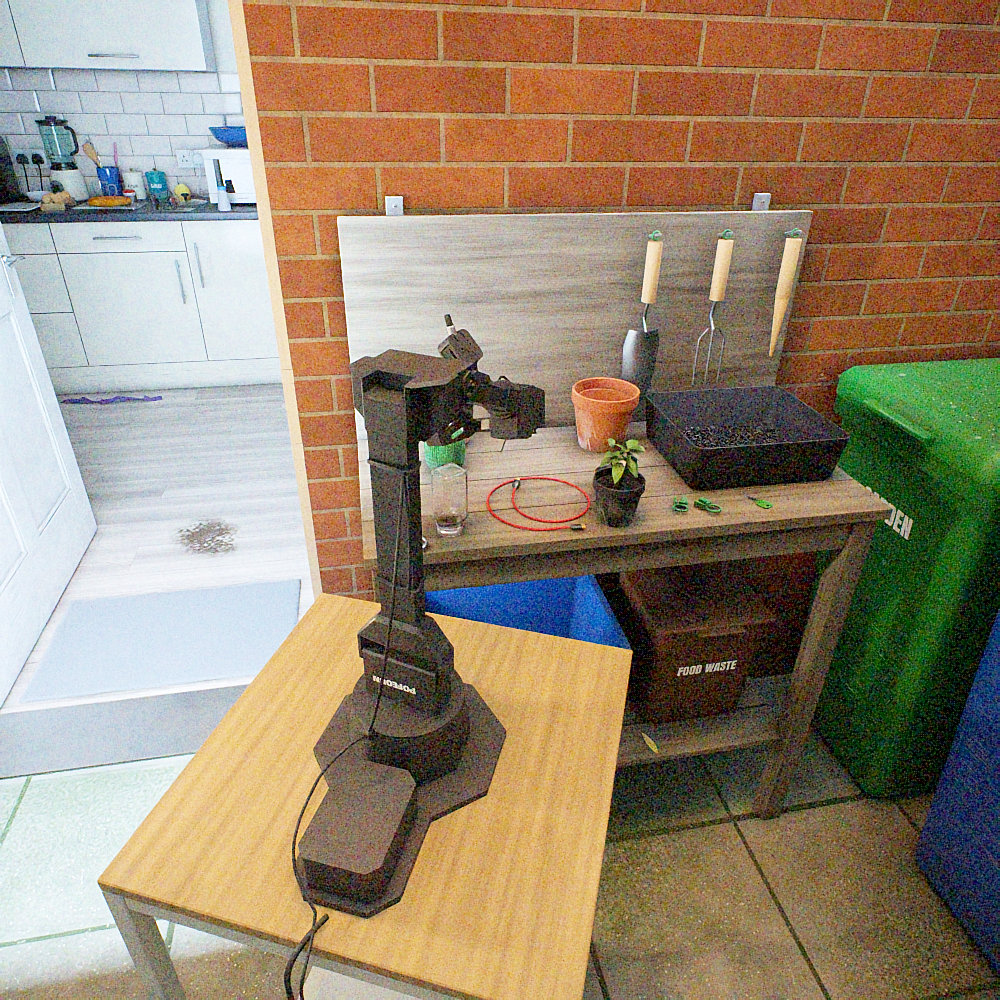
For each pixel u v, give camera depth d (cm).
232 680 201.5
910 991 134.3
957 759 137.4
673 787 172.7
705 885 151.6
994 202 146.5
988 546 127.6
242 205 370.0
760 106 128.5
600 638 151.6
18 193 370.6
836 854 158.2
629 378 143.1
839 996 133.3
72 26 326.2
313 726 84.3
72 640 213.7
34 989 132.2
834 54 126.5
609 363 144.7
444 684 74.7
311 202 122.3
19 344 219.0
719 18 120.2
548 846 71.5
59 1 321.0
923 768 164.7
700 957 139.0
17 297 218.3
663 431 135.2
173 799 75.4
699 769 177.4
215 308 374.1
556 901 66.6
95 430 343.2
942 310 157.0
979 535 126.5
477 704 86.5
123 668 203.8
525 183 127.3
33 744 180.5
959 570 131.4
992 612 138.1
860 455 153.2
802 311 150.5
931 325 158.3
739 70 124.8
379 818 67.8
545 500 123.2
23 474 215.3
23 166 372.5
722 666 149.8
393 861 67.3
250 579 242.5
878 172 138.7
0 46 324.9
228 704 193.1
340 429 143.9
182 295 364.2
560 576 118.4
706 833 162.2
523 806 75.4
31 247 344.2
